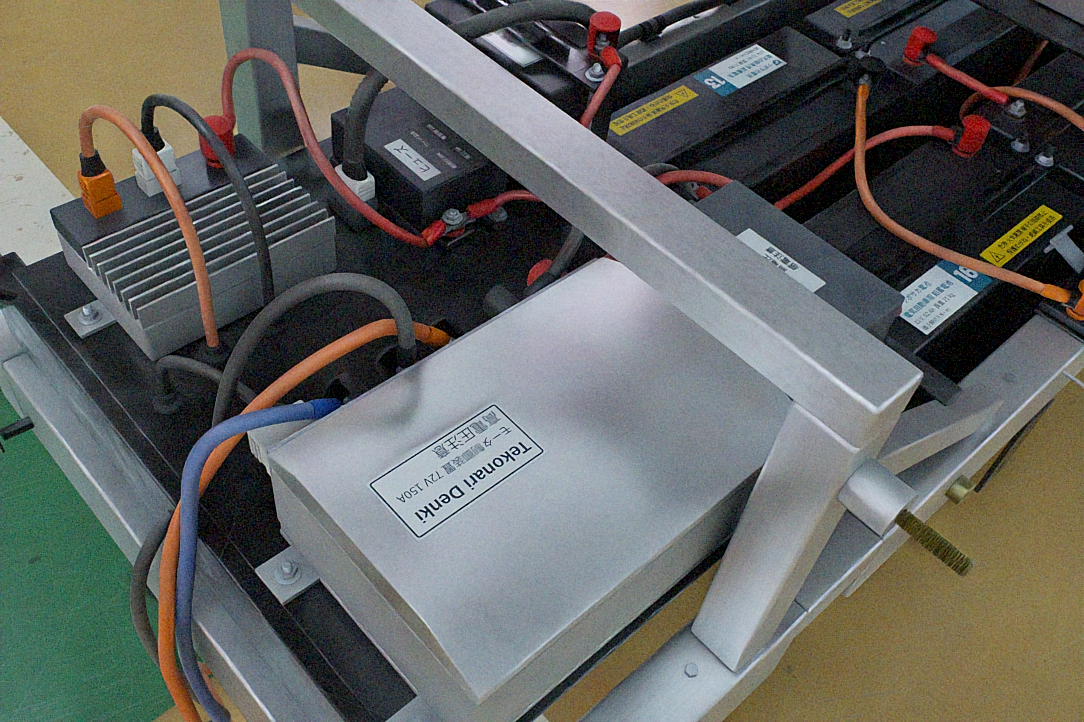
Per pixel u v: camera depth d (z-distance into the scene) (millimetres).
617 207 547
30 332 732
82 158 684
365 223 805
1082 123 1116
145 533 705
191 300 691
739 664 668
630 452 577
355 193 788
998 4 1076
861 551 749
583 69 789
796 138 1075
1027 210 1035
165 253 705
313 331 736
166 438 665
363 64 873
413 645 530
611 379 611
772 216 766
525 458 568
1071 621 1196
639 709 656
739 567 613
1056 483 1312
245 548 619
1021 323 1115
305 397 697
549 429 583
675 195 558
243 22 762
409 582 512
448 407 586
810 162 1088
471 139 612
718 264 526
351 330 740
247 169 762
